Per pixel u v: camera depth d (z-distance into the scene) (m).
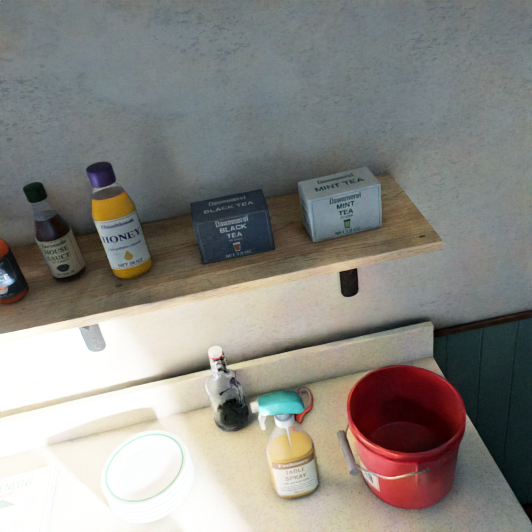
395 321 1.438
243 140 1.116
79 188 1.113
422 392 1.217
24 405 1.379
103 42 0.984
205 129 1.091
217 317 1.337
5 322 0.966
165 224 1.154
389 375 1.212
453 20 1.064
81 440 1.398
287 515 1.177
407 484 1.099
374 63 1.080
